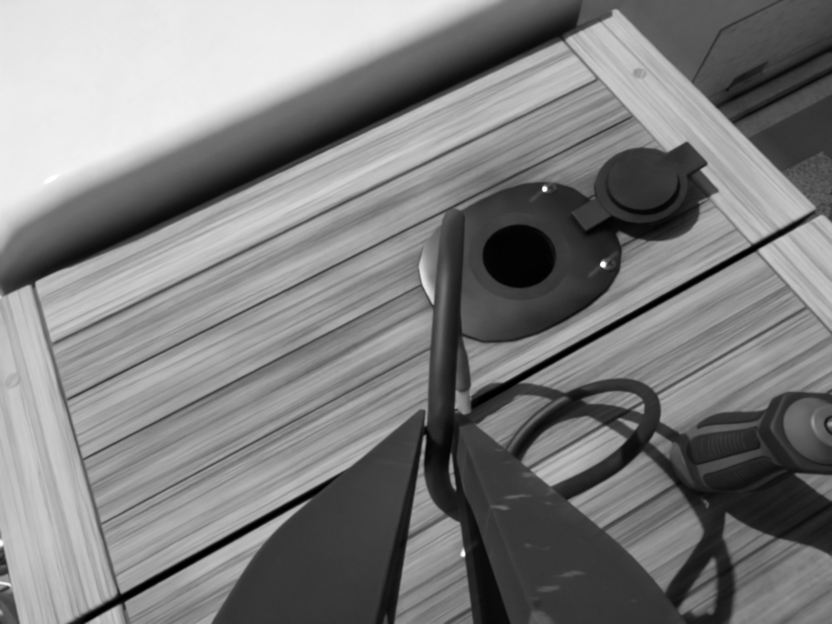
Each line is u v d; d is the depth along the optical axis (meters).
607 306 0.309
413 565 0.266
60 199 0.321
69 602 0.270
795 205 0.324
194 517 0.281
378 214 0.342
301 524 0.083
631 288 0.312
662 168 0.316
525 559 0.078
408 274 0.325
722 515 0.265
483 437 0.118
